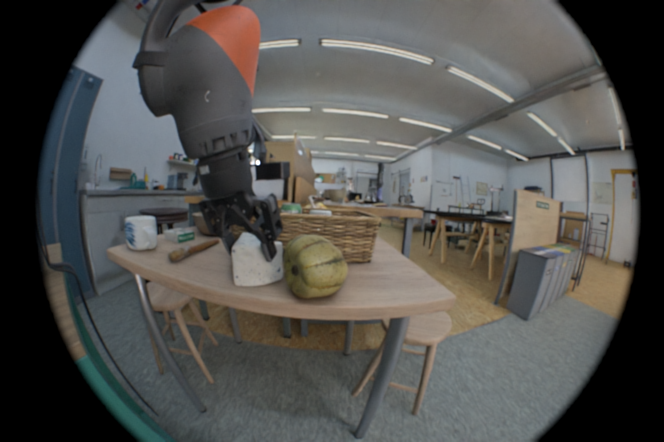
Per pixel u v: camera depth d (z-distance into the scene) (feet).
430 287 0.997
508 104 6.755
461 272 7.276
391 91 10.556
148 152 5.323
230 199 0.763
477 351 2.508
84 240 1.633
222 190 0.663
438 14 3.639
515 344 2.201
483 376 1.783
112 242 2.660
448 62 6.376
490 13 2.373
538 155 12.474
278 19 4.722
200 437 0.590
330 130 19.509
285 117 15.973
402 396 1.885
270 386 2.010
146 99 0.332
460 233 9.462
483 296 4.825
